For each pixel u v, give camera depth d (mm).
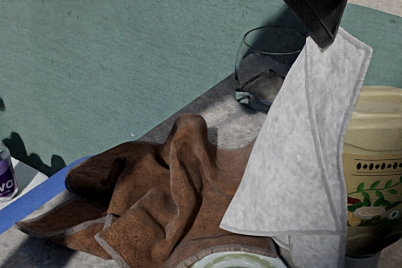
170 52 927
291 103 409
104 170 585
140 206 485
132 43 977
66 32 1083
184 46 900
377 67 704
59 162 1356
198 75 912
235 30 819
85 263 487
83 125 1207
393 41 674
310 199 423
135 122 1083
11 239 512
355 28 697
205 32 857
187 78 932
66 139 1282
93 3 991
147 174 525
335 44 387
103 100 1115
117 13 963
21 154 1467
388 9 660
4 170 1088
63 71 1155
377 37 685
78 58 1099
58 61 1149
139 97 1037
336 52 386
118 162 539
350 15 693
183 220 485
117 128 1131
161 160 576
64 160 1336
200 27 859
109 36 1007
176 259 462
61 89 1193
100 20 1001
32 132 1369
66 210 539
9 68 1289
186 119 552
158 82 983
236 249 451
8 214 975
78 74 1126
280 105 420
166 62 945
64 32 1087
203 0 829
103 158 611
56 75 1179
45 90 1236
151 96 1014
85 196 556
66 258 492
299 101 401
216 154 606
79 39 1068
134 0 922
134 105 1059
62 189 1027
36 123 1335
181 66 927
